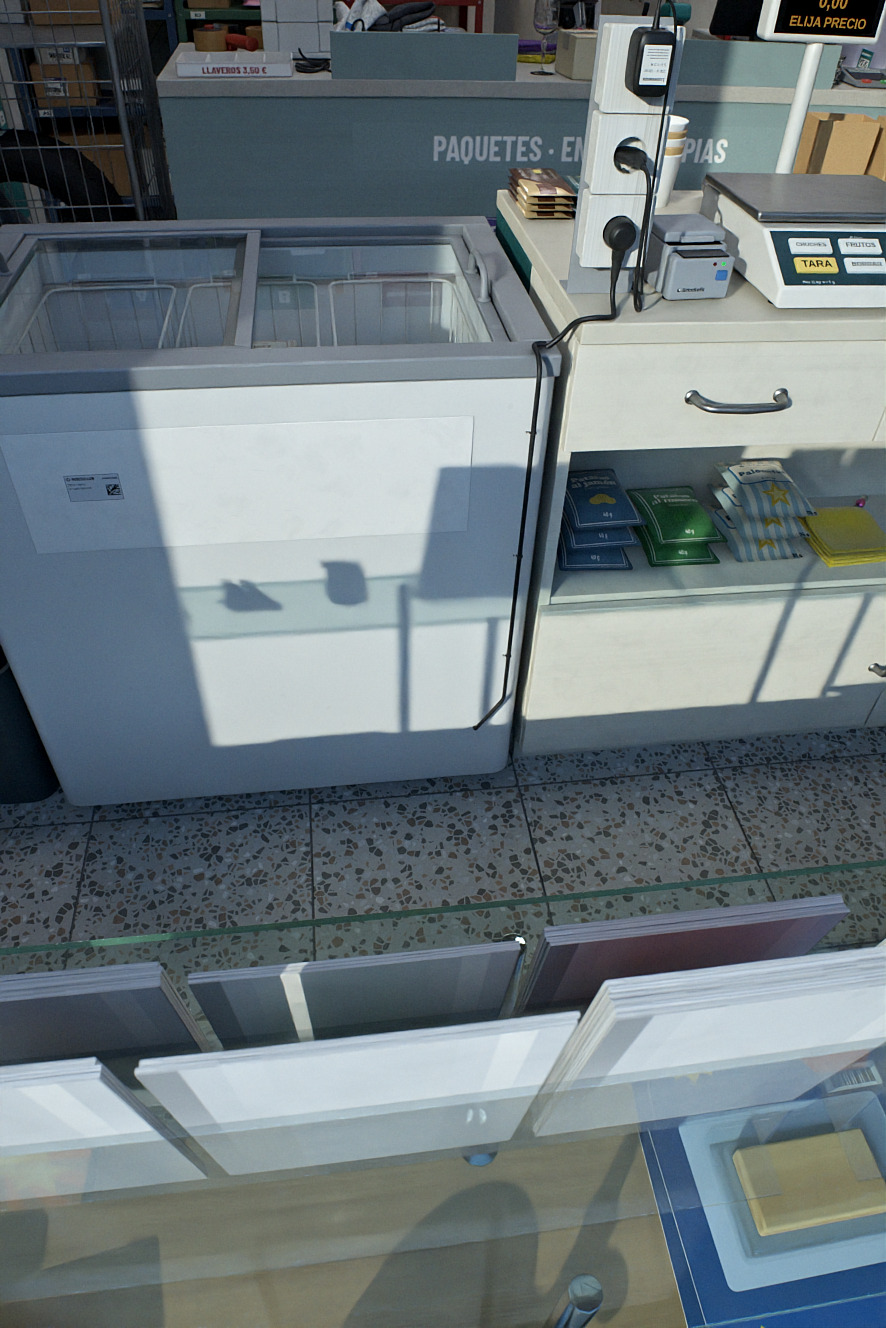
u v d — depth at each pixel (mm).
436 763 1603
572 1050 282
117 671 1350
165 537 1194
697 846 1587
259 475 1148
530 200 1350
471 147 2379
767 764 1740
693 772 1716
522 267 1354
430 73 2243
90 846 1547
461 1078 259
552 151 2412
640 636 1462
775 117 2421
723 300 1140
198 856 1540
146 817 1600
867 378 1179
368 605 1326
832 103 2409
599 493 1407
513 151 2399
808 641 1525
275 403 1084
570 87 2305
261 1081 234
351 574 1282
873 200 1169
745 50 2294
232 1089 237
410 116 2308
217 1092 238
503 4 8023
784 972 239
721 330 1091
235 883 1502
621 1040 248
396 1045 223
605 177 1003
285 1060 220
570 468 1545
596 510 1383
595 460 1540
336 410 1101
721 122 2413
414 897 1493
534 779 1692
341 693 1447
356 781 1609
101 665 1338
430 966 305
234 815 1607
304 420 1105
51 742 1438
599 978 341
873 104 2423
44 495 1126
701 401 1144
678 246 1100
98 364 1034
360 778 1604
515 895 1502
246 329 1130
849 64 2726
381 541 1248
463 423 1135
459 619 1370
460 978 319
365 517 1215
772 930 323
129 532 1181
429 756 1587
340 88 2239
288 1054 220
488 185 2453
